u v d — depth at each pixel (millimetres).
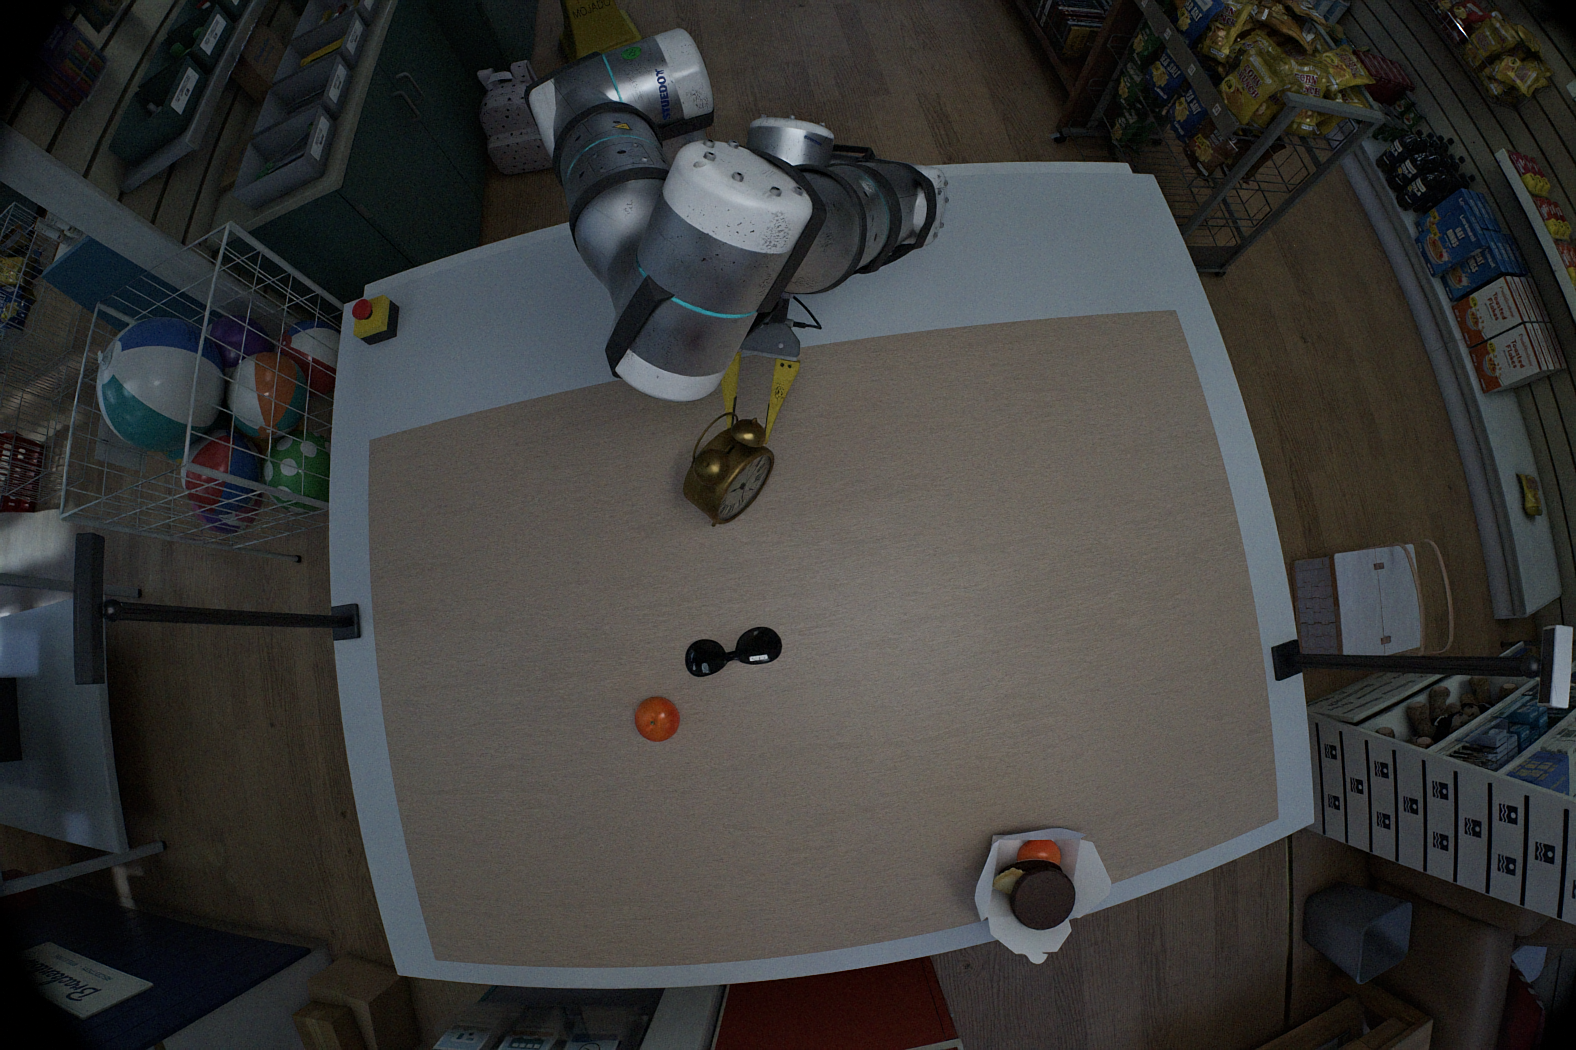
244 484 933
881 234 513
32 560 1627
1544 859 607
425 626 860
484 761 824
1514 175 1158
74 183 587
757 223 337
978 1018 1374
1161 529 877
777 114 1876
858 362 926
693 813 813
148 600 1595
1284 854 1428
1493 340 1430
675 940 777
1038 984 1389
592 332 942
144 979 883
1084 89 1628
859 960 771
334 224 1096
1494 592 1531
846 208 437
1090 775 814
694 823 810
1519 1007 708
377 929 1412
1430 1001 948
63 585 1235
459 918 777
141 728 1506
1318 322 1738
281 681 1550
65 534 1648
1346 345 1724
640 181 420
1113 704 832
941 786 817
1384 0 1483
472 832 804
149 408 824
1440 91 1438
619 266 420
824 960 771
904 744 828
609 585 871
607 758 827
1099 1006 1366
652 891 791
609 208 418
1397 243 1730
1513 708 948
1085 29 1558
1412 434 1664
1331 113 921
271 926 1393
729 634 858
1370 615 1356
